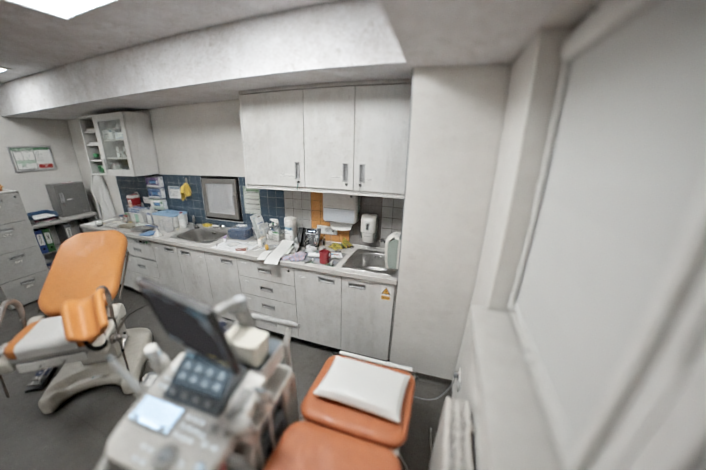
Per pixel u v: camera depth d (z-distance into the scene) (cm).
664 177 42.0
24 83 256.0
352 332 227.1
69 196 351.5
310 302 231.4
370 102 187.0
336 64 152.0
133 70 201.5
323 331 237.4
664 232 40.9
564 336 68.8
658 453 36.3
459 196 163.2
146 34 175.0
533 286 96.3
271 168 230.4
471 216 164.5
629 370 42.6
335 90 192.0
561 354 68.7
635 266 46.7
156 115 295.2
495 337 110.4
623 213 51.8
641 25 49.7
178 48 181.9
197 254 260.7
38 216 325.8
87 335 134.9
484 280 148.1
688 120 38.0
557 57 90.6
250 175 239.7
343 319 225.7
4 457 143.5
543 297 86.3
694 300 34.9
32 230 294.6
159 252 281.3
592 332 56.9
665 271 38.5
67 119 352.8
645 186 46.3
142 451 86.9
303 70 159.4
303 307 235.9
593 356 55.1
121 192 359.3
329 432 122.3
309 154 215.0
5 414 168.9
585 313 60.8
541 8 76.2
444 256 178.4
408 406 136.4
